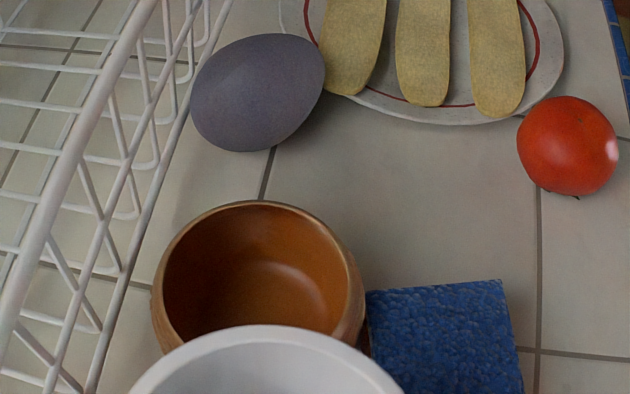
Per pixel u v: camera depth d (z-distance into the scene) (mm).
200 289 284
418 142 347
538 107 310
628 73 390
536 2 397
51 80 364
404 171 336
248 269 293
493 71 349
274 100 297
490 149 347
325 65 343
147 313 287
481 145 348
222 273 290
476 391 239
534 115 308
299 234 279
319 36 375
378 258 308
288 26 368
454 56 378
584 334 288
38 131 343
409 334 252
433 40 369
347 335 235
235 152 339
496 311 259
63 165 180
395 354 248
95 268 273
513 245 314
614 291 301
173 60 273
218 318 280
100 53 377
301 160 337
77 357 273
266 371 176
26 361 269
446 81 348
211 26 392
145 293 292
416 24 378
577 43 403
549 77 357
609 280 304
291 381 181
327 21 365
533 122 306
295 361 169
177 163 333
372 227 317
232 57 298
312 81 312
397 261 307
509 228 320
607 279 305
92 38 385
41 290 290
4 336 152
